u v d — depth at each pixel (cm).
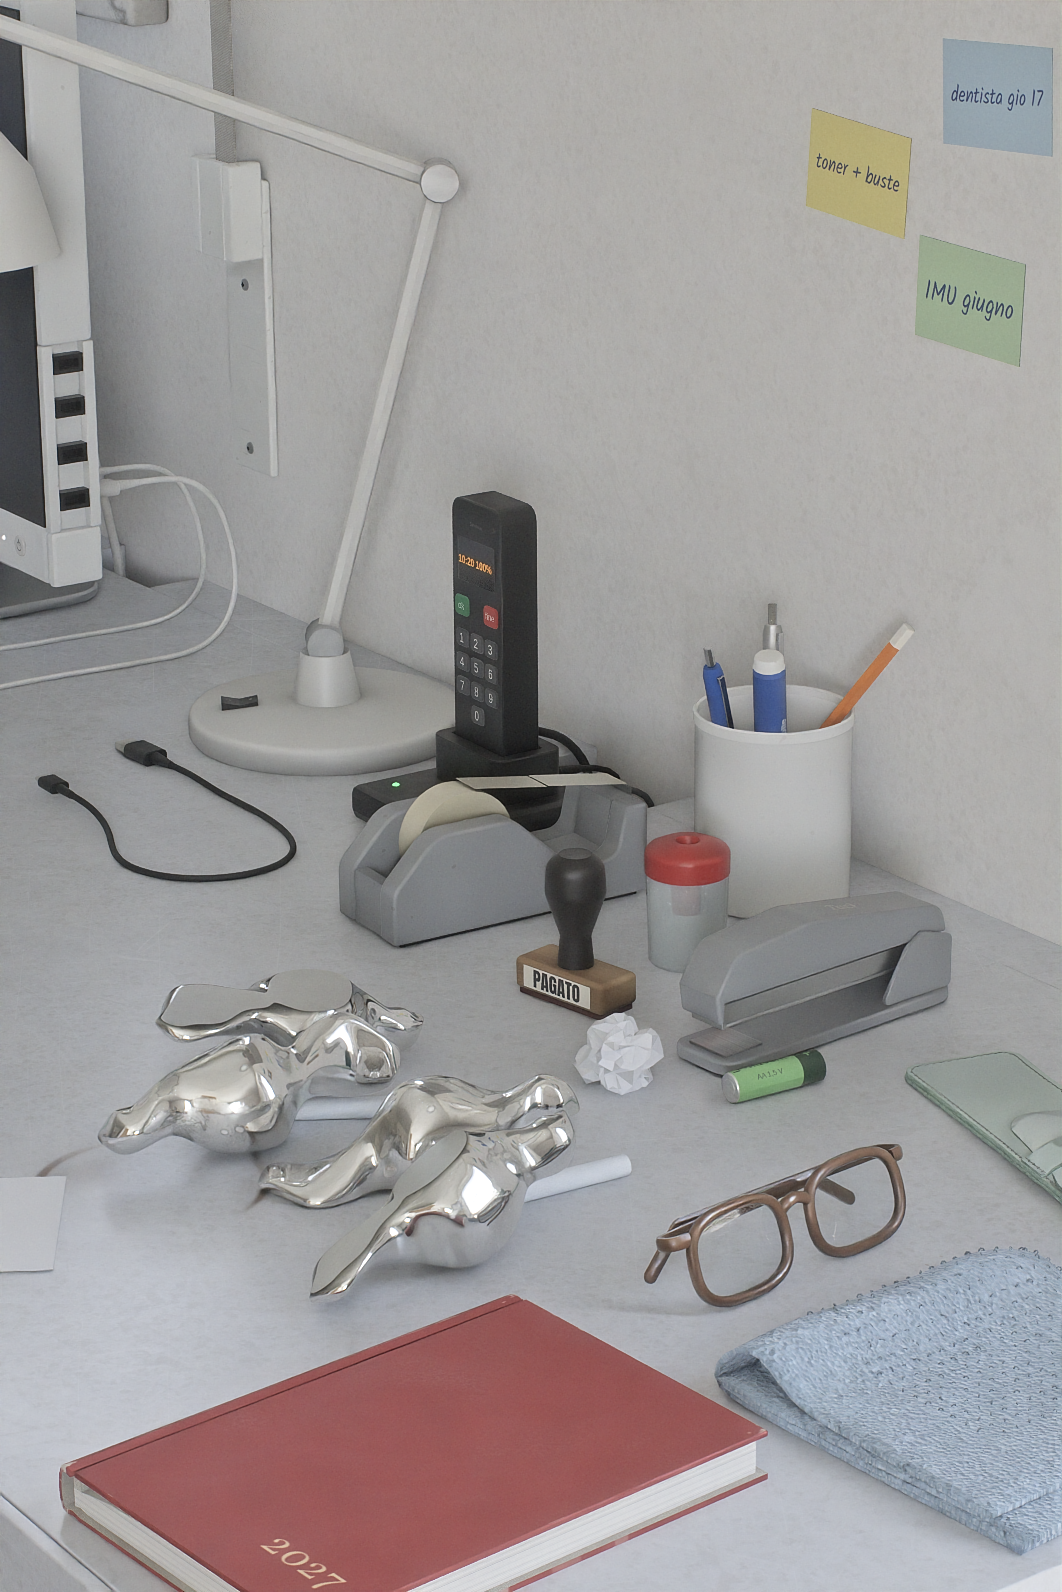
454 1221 153.9
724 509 205.7
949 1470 138.8
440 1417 141.0
